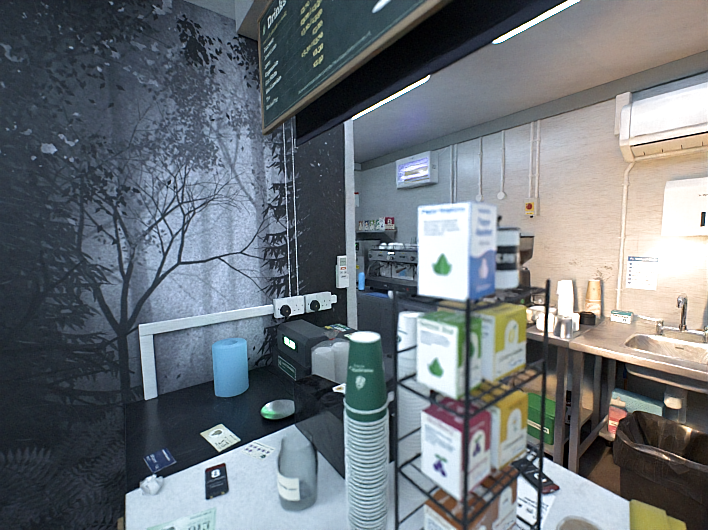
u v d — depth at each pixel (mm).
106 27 1036
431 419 503
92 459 1085
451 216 443
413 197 3530
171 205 1180
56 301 1004
